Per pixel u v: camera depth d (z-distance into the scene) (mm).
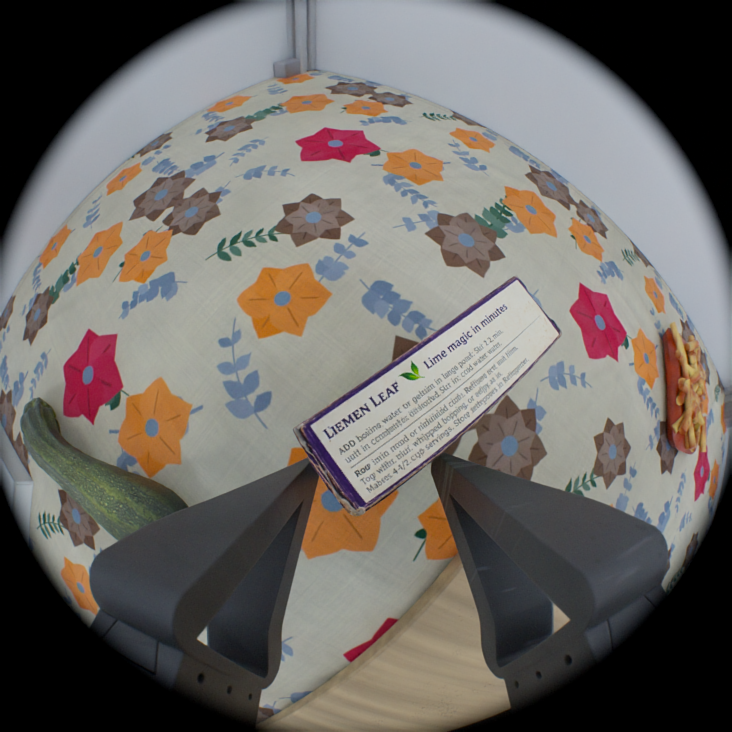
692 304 187
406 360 74
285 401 140
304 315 153
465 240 178
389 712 76
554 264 183
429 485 133
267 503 57
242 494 60
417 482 133
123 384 132
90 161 151
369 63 232
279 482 70
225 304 151
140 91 138
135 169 188
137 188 178
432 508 130
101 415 125
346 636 105
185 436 129
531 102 177
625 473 141
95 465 94
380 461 67
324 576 116
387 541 124
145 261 156
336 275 162
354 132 209
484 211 190
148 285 151
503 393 74
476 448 140
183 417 132
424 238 175
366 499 64
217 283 155
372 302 158
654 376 167
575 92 134
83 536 99
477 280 169
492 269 173
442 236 177
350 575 117
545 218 198
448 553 123
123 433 125
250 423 135
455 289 166
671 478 141
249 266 159
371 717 74
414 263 168
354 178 188
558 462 141
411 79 231
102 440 121
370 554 121
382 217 177
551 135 196
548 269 180
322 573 116
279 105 224
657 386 164
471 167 207
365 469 66
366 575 118
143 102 153
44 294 142
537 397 151
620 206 199
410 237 174
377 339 152
